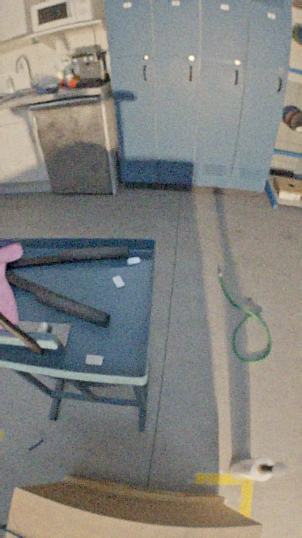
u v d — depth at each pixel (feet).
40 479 2.655
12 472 2.675
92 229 6.051
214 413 3.274
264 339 3.989
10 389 3.560
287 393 3.339
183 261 5.239
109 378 1.221
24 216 6.629
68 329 1.502
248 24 3.303
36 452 2.925
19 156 6.321
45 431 3.147
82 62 4.520
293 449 2.752
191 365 3.795
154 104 5.096
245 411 3.245
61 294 1.691
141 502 1.957
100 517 1.254
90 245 1.933
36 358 1.384
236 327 4.182
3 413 3.286
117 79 4.720
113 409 3.389
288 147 6.703
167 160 6.161
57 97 4.882
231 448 2.911
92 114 5.172
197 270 5.064
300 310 4.300
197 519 1.416
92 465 2.843
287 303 4.424
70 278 1.781
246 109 4.809
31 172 6.711
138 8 3.375
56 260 1.847
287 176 7.457
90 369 1.341
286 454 2.723
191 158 6.014
